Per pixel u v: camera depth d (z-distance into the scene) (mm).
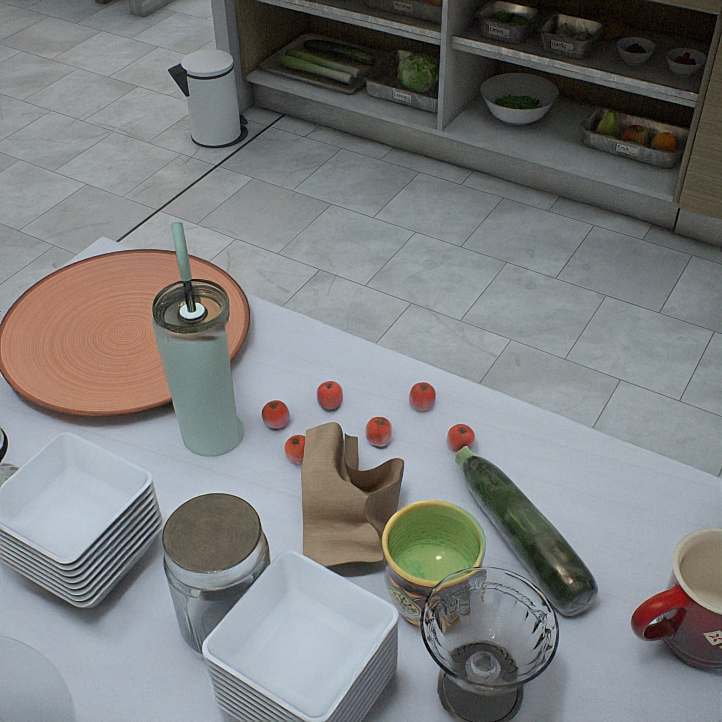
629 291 2665
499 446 1025
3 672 840
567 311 2606
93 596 849
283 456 1019
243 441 1035
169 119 3407
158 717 807
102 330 1159
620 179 2830
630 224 2899
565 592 848
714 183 2646
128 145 3280
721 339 2514
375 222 2925
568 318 2585
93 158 3221
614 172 2858
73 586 824
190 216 2963
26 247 2856
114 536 840
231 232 2898
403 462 948
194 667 841
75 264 1232
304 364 1123
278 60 3369
